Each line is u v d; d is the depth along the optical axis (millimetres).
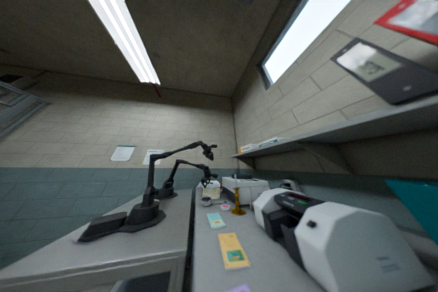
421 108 184
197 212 547
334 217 250
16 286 227
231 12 1049
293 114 701
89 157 1194
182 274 285
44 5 1014
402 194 242
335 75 497
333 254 208
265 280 222
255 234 373
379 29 382
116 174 1160
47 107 1400
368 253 219
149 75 1293
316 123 555
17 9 1041
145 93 1891
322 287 210
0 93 1374
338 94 477
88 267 259
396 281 202
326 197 477
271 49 1157
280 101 834
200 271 240
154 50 1400
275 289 206
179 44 1329
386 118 223
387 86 210
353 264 205
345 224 242
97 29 1189
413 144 297
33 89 1497
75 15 1080
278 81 885
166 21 1118
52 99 1474
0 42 1324
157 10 1040
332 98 498
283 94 811
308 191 555
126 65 1613
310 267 226
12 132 1173
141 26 1160
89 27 1173
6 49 1404
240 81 1869
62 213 928
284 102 792
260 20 1105
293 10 887
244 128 1462
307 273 238
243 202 634
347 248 218
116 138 1367
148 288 602
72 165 1124
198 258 274
